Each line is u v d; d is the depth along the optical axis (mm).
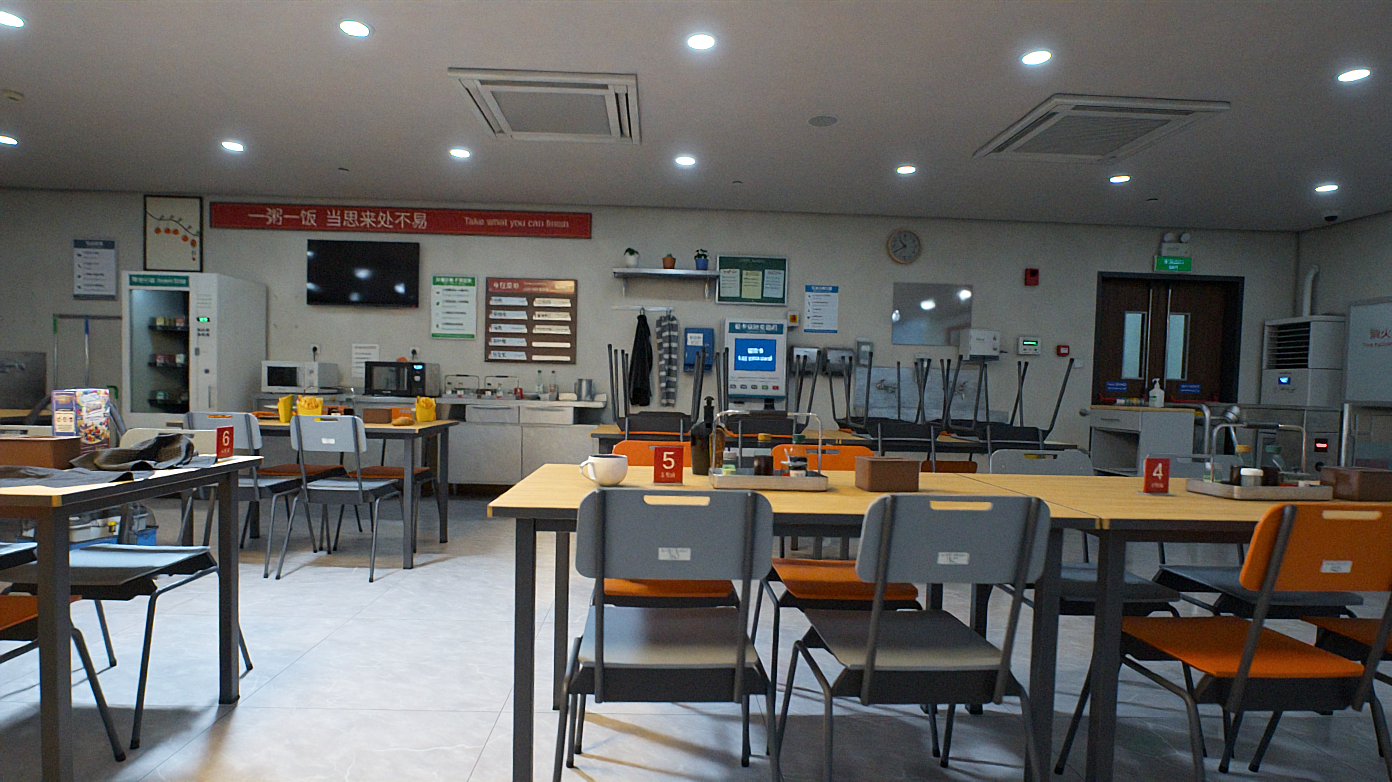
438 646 2586
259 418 3984
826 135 4243
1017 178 4966
